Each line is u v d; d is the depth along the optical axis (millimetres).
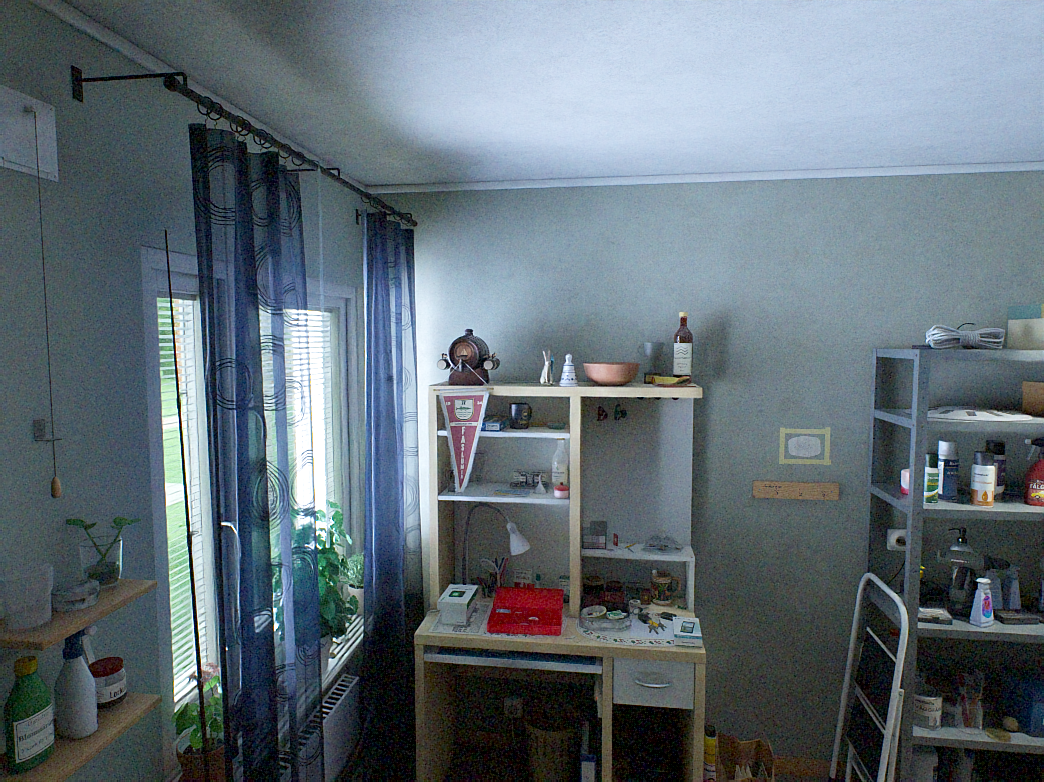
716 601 2785
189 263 1714
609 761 2354
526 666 2368
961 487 2561
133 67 1494
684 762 2582
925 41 1469
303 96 1797
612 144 2249
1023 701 2339
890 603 2489
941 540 2637
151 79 1553
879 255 2590
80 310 1352
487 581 2924
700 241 2683
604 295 2755
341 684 2594
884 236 2582
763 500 2726
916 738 2311
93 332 1386
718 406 2723
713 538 2767
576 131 2106
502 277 2811
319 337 2663
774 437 2700
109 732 1247
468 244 2821
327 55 1536
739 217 2654
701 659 2279
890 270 2588
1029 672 2418
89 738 1229
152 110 1557
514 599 2643
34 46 1239
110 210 1430
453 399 2532
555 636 2403
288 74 1647
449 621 2494
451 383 2580
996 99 1829
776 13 1341
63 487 1314
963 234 2541
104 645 1424
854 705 2635
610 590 2794
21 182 1214
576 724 2678
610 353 2770
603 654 2327
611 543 2762
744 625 2776
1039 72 1643
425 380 2895
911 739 2311
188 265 1710
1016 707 2377
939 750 2539
